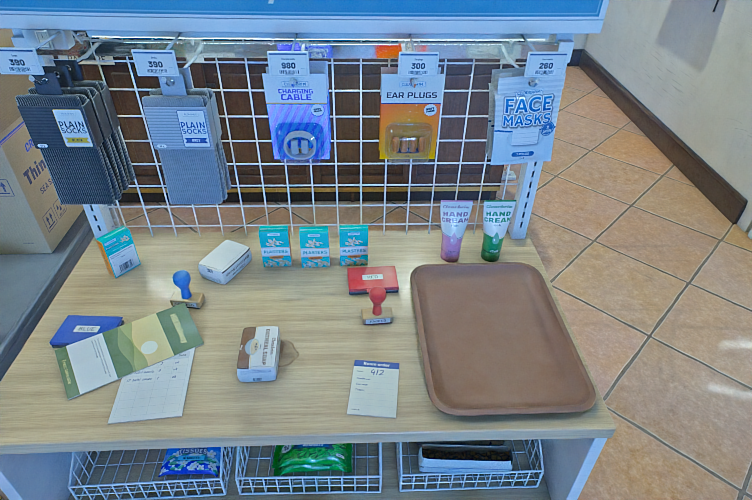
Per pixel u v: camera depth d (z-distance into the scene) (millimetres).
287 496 1011
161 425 788
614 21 4062
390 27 808
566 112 3884
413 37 827
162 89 773
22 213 1111
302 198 2889
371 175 2762
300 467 1033
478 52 896
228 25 798
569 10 803
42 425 787
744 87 2733
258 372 836
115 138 881
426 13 797
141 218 2753
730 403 1913
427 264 1058
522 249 1134
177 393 829
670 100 3354
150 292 1012
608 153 3392
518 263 1065
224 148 2650
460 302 998
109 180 856
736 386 1972
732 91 2817
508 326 951
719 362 2059
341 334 934
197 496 1006
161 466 1055
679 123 3263
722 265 2523
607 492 1646
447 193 2903
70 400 821
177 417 799
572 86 4284
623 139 3550
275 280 1044
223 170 887
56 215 1197
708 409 1891
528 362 887
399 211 2841
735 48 2796
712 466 1722
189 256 1098
